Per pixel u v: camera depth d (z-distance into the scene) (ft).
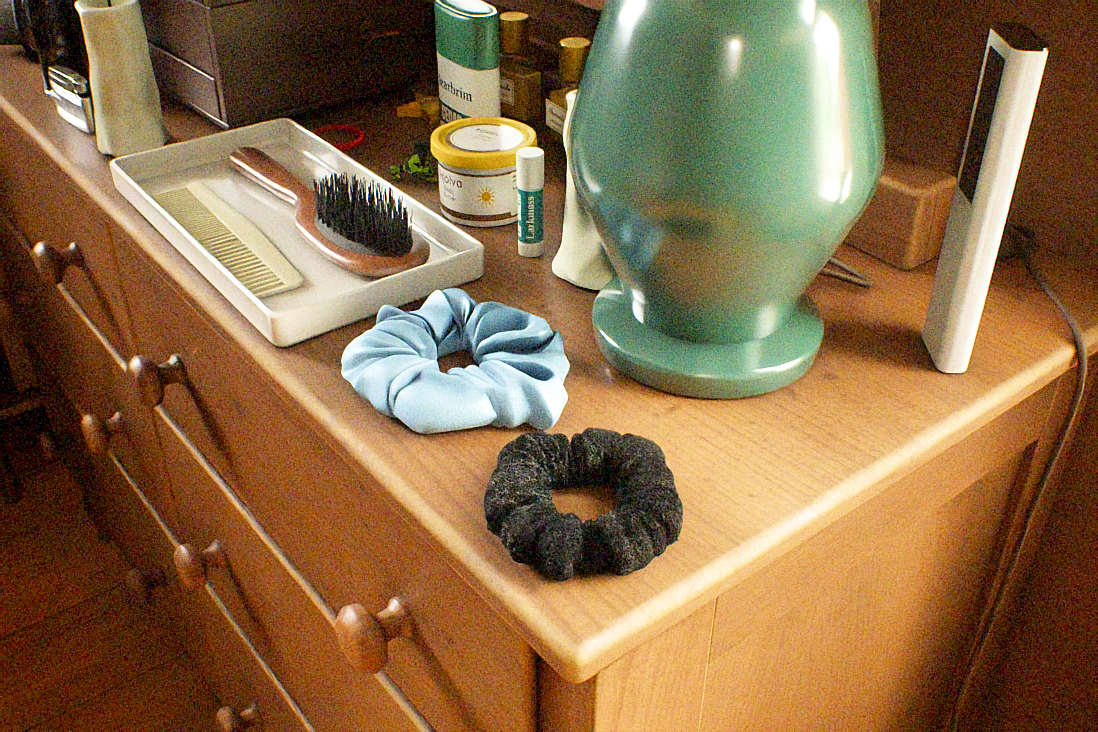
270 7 2.676
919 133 2.574
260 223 2.352
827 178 1.582
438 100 2.918
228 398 2.423
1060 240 2.379
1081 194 2.304
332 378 1.881
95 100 2.629
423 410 1.713
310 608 2.479
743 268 1.665
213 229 2.308
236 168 2.553
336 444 1.773
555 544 1.443
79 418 4.175
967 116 2.457
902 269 2.209
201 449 2.783
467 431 1.756
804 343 1.868
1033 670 2.851
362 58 2.910
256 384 2.224
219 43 2.630
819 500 1.621
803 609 1.946
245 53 2.685
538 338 1.847
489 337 1.915
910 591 2.244
